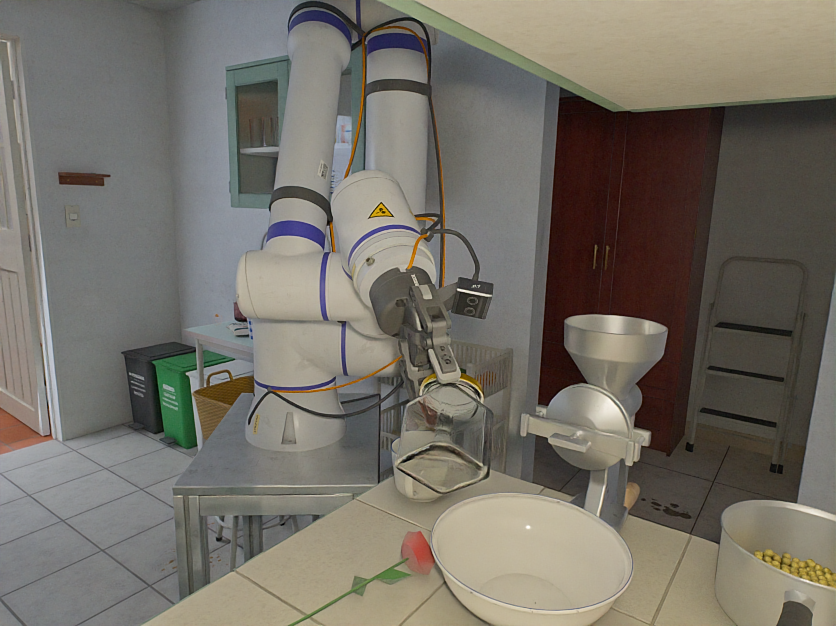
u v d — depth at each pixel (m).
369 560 0.655
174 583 1.953
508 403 2.197
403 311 0.615
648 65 0.372
